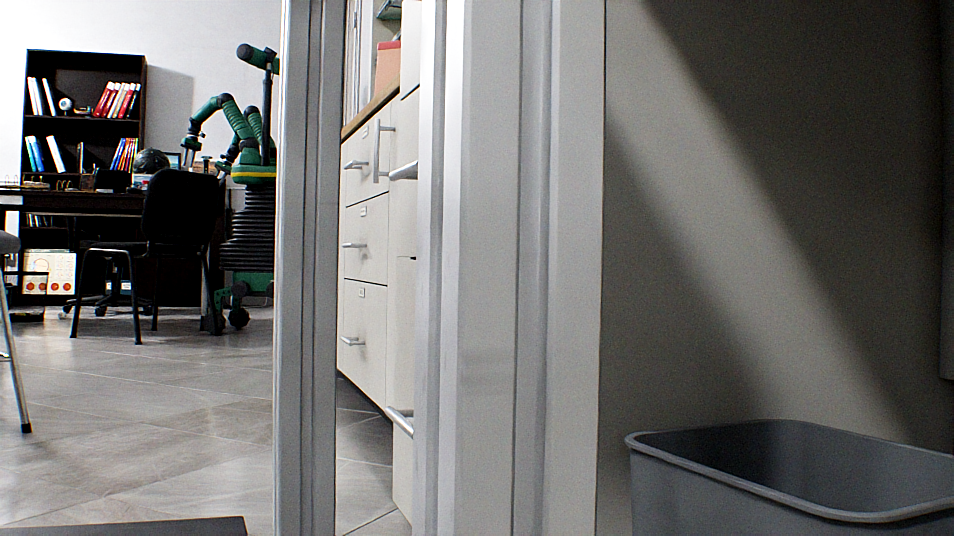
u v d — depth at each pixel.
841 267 0.785
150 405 2.148
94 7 6.349
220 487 1.403
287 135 0.537
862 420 0.796
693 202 0.729
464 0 0.193
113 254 3.862
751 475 0.692
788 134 0.764
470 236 0.193
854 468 0.637
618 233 0.705
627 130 0.707
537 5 0.206
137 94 6.215
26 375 2.574
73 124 6.282
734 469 0.684
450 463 0.196
